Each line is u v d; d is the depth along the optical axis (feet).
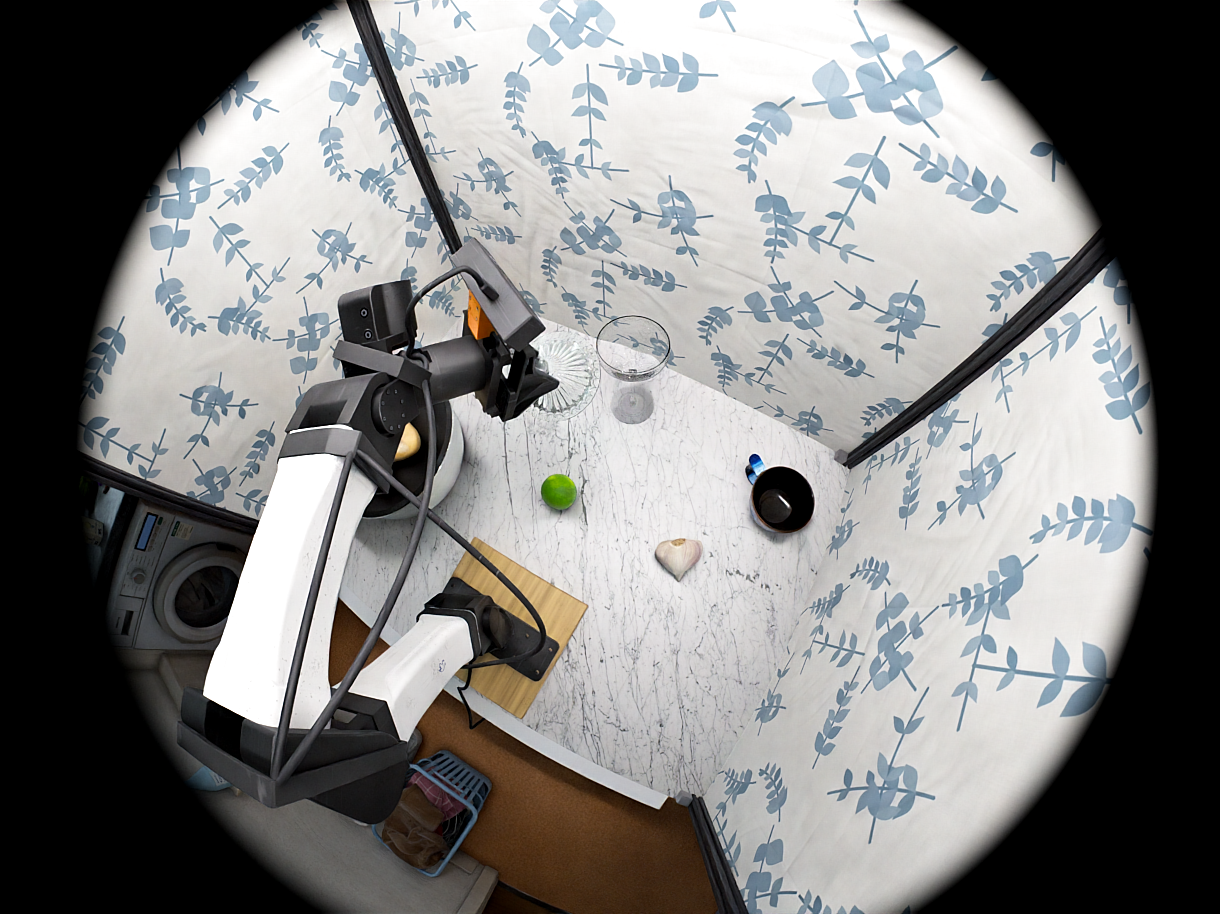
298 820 2.028
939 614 0.786
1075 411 0.496
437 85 0.984
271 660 0.396
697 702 1.599
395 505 1.517
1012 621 0.518
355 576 1.841
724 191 1.058
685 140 0.942
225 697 0.333
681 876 2.900
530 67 0.846
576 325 2.300
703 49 0.633
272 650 0.406
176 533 2.347
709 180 1.045
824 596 1.580
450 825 2.774
